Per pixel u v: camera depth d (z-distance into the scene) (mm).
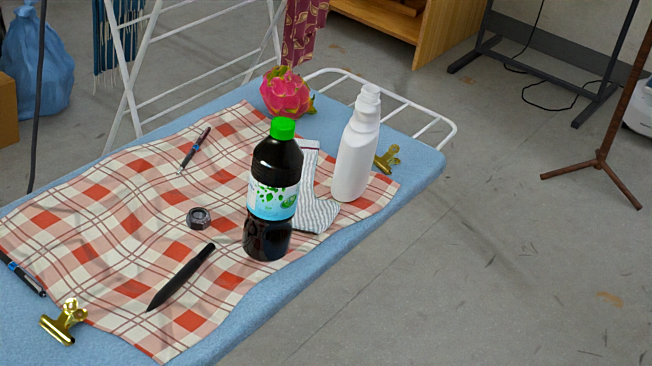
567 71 3733
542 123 3324
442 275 2501
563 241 2720
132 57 2143
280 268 1109
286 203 1051
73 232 1109
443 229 2682
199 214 1162
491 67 3659
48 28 2797
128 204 1171
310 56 2109
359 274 2452
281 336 2213
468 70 3605
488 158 3060
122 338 976
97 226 1125
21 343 950
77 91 3034
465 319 2363
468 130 3200
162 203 1184
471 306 2410
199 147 1300
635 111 3284
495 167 3018
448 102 3354
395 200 1272
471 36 3888
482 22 3626
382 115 3200
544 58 3808
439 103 3337
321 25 2053
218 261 1103
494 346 2294
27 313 987
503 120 3300
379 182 1297
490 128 3236
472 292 2459
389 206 1259
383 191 1281
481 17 3902
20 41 2743
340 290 2386
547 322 2401
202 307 1032
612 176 2955
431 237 2640
